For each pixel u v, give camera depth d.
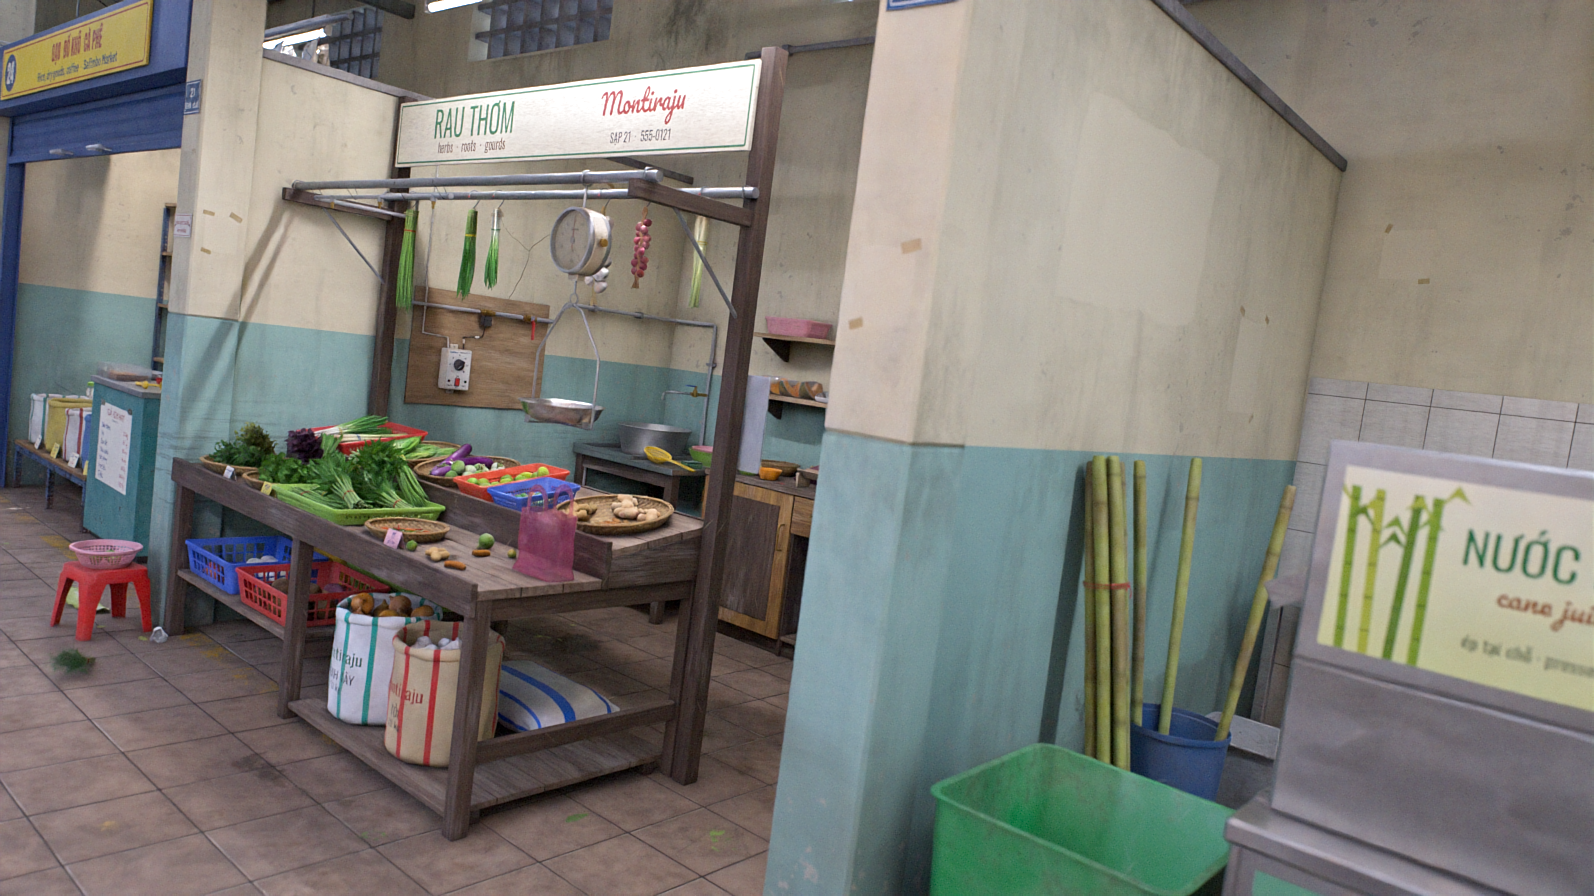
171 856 2.519
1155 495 2.875
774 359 5.506
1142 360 2.673
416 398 4.853
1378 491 1.469
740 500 5.030
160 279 6.933
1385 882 1.373
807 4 5.416
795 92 5.455
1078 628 2.622
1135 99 2.422
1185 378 2.913
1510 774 1.362
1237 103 2.900
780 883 2.011
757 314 5.593
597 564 3.030
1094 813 2.190
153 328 6.952
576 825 2.948
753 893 2.699
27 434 6.514
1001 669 2.342
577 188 5.368
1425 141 3.586
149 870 2.447
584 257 2.991
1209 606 3.361
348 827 2.772
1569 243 3.320
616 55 6.409
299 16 9.269
